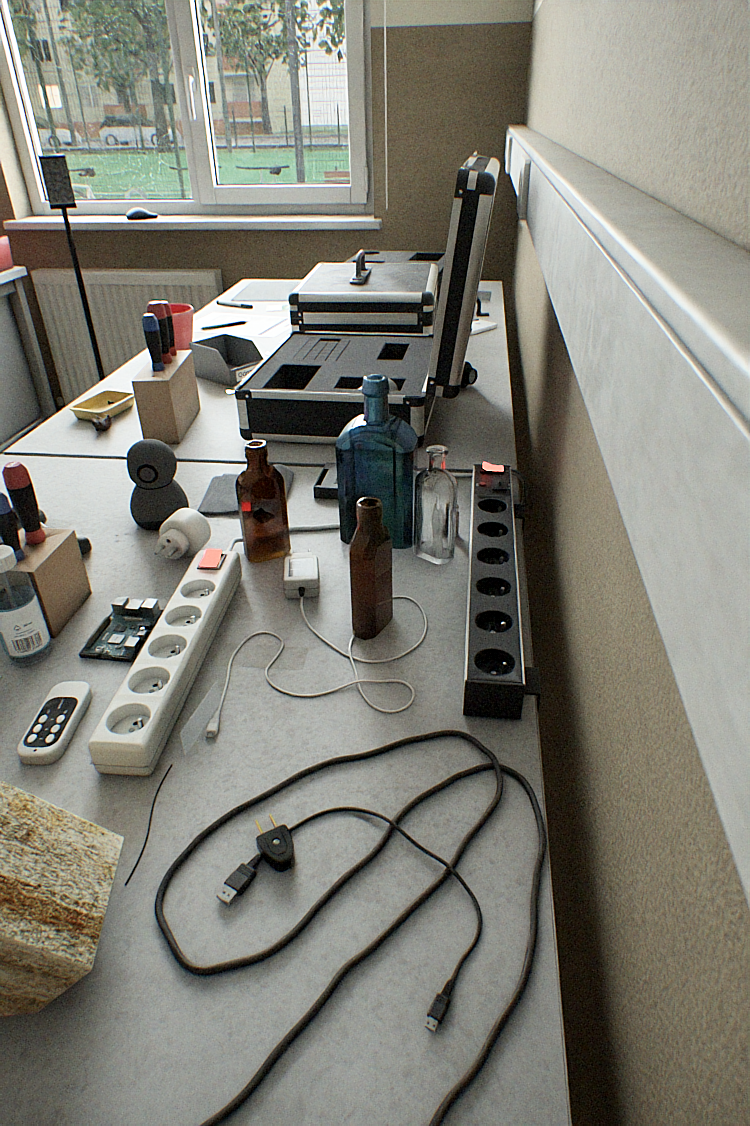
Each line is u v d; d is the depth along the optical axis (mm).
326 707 715
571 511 839
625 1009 476
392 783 633
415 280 1731
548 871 558
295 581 860
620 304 344
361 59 2450
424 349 1437
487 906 535
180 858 568
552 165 794
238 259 2755
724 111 376
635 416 300
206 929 524
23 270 2702
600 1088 535
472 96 2379
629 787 498
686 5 461
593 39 871
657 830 426
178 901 543
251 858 573
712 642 195
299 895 545
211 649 796
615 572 581
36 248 2833
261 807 614
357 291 1639
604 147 747
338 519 1041
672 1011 380
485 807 610
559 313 592
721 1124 308
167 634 754
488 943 511
